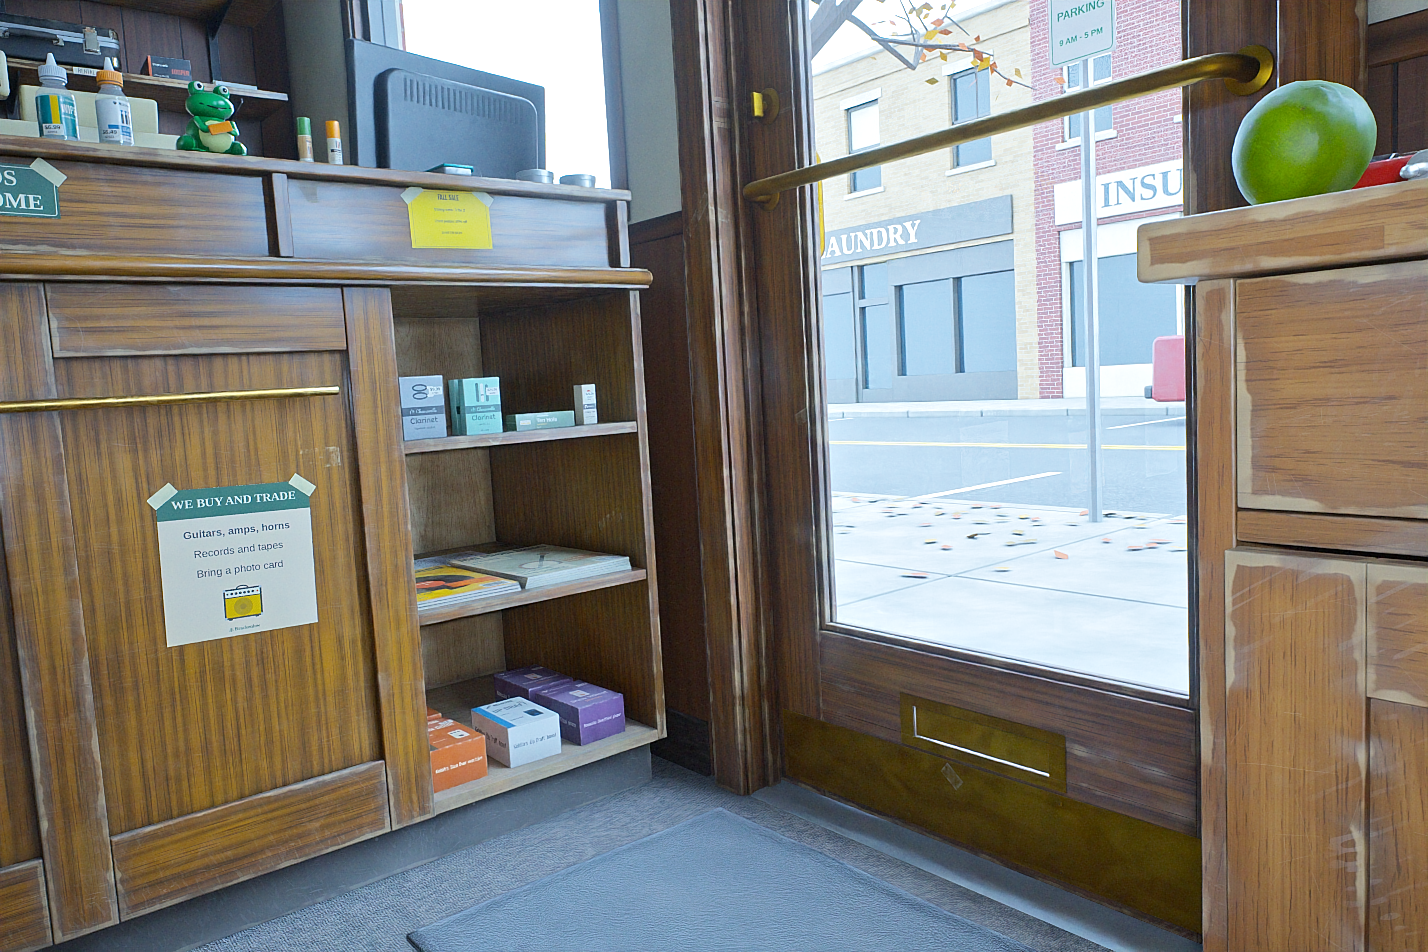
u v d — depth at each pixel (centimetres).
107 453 124.1
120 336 123.4
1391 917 52.4
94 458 123.3
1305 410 53.8
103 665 124.7
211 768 133.1
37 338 118.0
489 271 150.7
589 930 133.7
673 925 133.7
